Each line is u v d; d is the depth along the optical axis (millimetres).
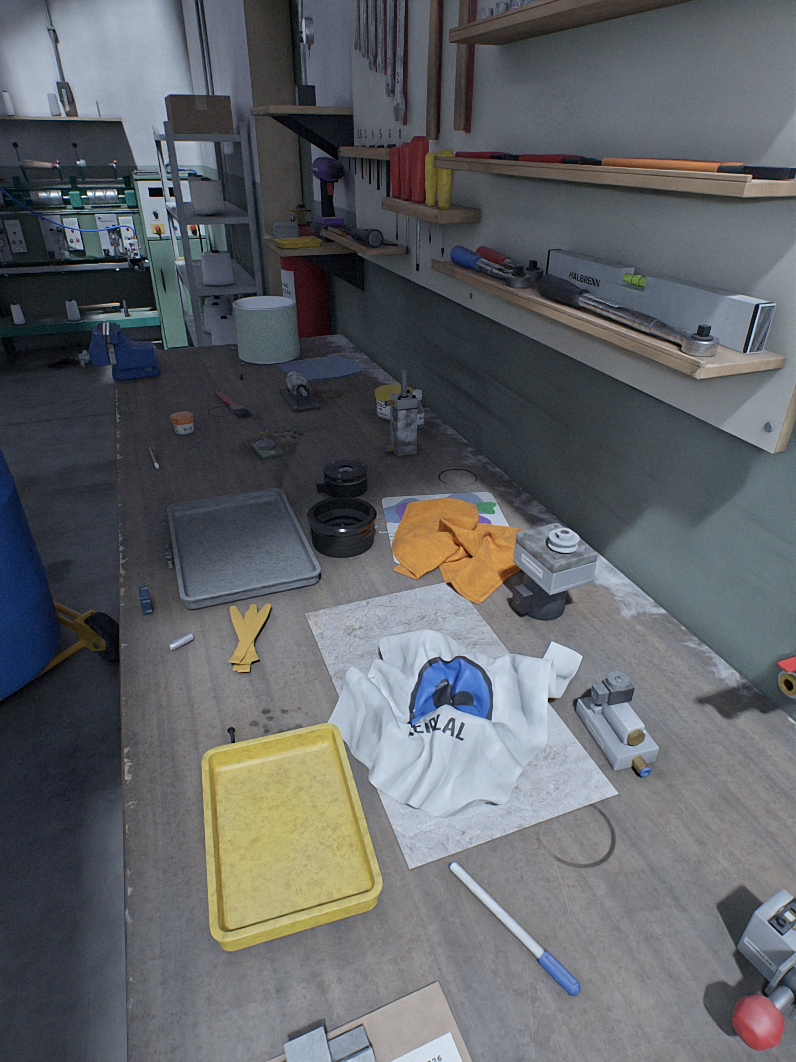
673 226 786
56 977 1361
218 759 708
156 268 4748
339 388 1810
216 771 709
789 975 498
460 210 1191
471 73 1149
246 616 937
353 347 2164
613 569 1056
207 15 3729
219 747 706
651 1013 520
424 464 1392
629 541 1021
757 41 645
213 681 833
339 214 2101
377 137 1606
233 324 3664
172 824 660
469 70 1154
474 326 1375
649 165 694
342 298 2239
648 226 824
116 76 4695
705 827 661
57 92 4622
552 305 859
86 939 1426
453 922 579
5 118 4386
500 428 1349
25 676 1931
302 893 596
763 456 762
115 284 5322
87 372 4842
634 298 824
